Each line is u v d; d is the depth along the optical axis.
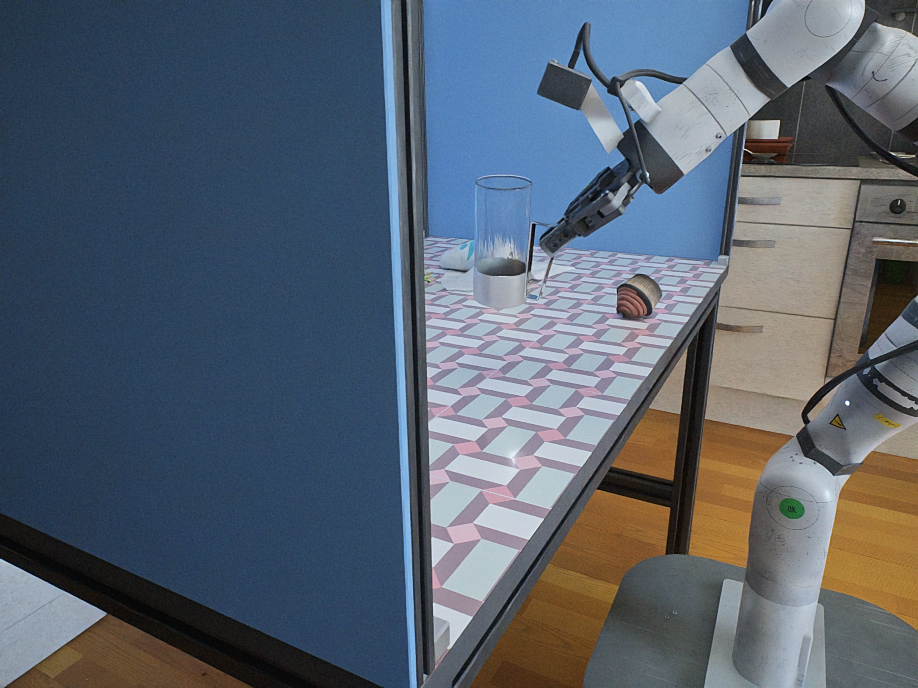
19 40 0.359
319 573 0.370
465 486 0.573
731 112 0.640
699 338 1.436
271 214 0.310
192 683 1.320
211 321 0.351
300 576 0.378
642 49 1.367
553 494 0.560
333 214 0.293
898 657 0.981
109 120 0.344
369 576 0.351
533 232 0.755
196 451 0.391
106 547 0.474
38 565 0.570
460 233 1.690
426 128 1.650
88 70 0.340
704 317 1.260
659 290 1.018
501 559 0.479
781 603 0.871
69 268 0.398
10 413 0.483
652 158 0.661
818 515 0.815
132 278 0.372
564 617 1.483
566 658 1.372
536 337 0.949
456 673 0.414
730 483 2.010
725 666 0.955
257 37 0.285
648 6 1.339
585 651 1.389
